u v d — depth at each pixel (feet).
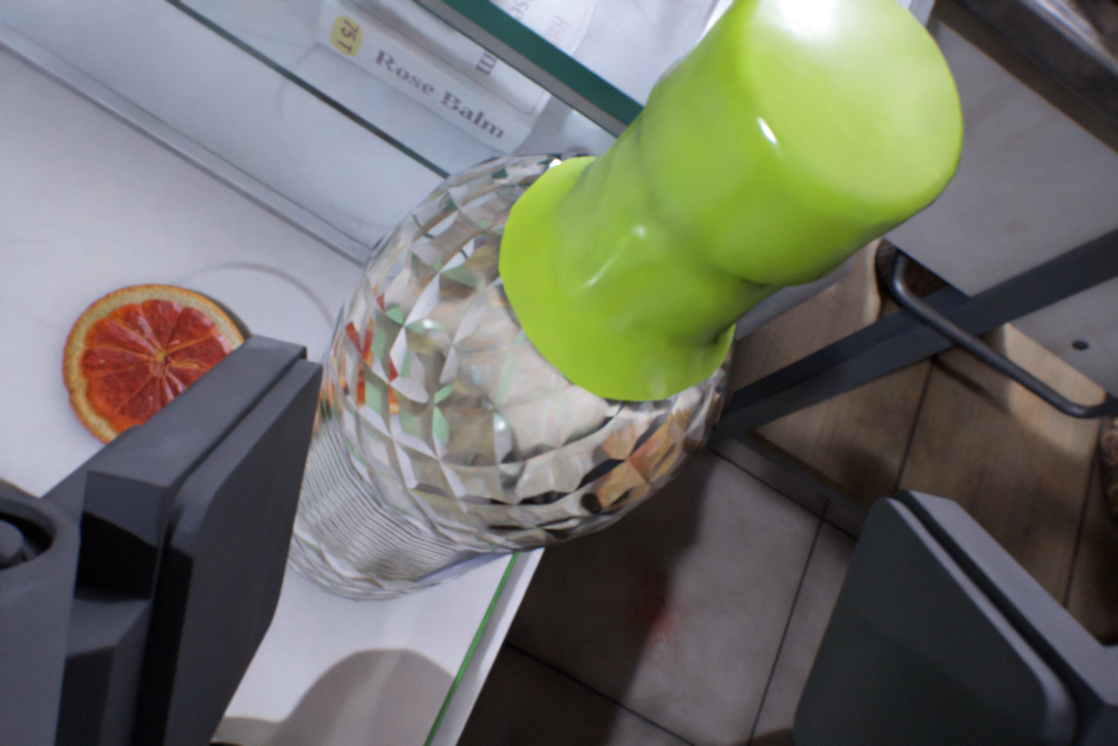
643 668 4.456
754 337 4.284
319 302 1.189
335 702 1.069
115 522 0.204
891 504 0.322
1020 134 2.377
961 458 4.516
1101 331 2.818
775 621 4.769
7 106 1.121
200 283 1.144
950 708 0.259
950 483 4.451
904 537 0.307
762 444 4.214
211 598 0.237
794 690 4.701
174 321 1.102
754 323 1.155
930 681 0.272
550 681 4.284
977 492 4.493
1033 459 4.675
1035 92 2.265
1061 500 4.666
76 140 1.138
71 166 1.128
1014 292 2.799
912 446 4.432
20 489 1.017
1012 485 4.582
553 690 4.278
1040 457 4.695
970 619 0.259
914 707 0.277
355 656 1.090
